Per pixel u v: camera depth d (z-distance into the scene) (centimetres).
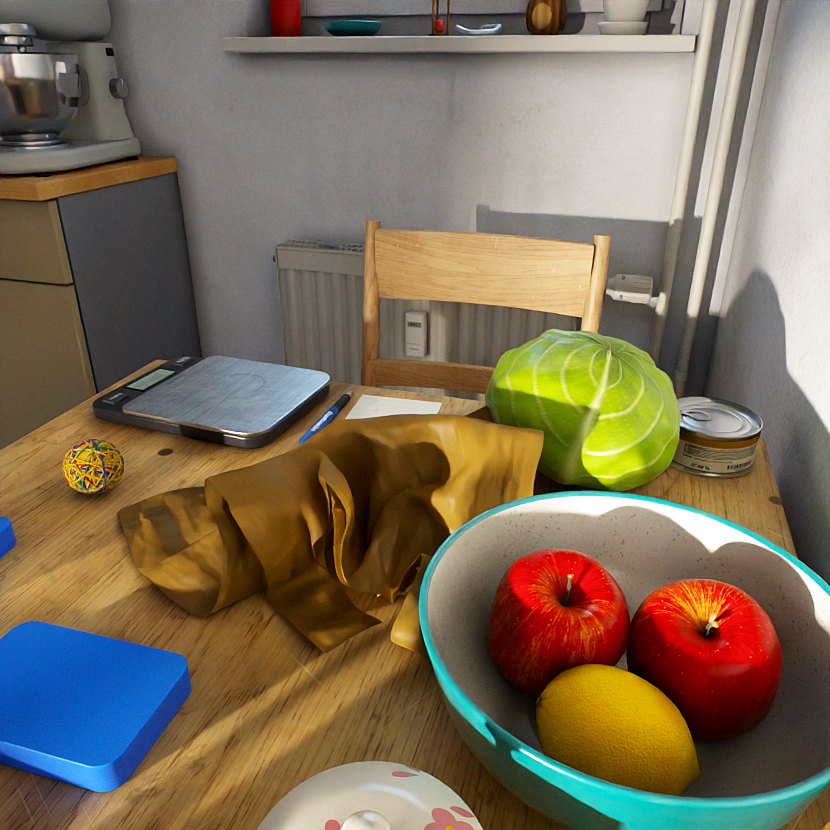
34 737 36.4
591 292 104.2
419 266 112.1
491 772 32.0
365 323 115.4
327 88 138.1
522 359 60.1
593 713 32.3
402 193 142.4
